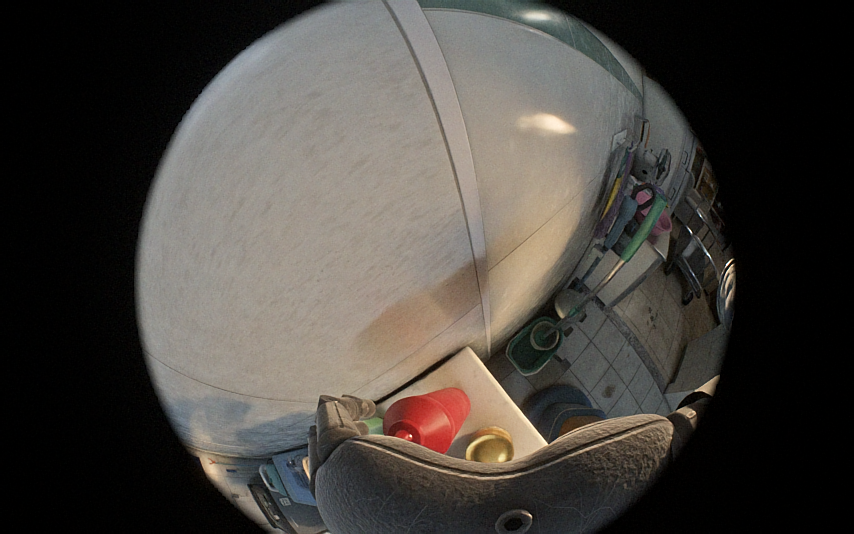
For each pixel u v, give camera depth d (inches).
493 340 26.54
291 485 12.53
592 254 37.66
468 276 7.10
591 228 21.09
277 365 4.19
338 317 4.59
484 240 6.10
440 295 6.88
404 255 4.51
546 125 3.91
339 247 3.32
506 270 9.85
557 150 5.08
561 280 33.20
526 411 34.84
